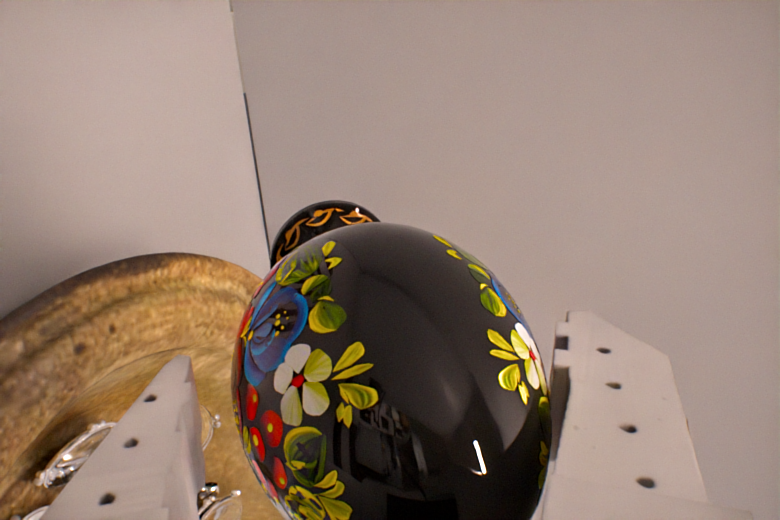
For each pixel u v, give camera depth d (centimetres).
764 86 24.2
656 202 26.9
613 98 26.6
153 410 9.0
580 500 5.7
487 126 29.1
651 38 25.4
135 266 21.6
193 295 23.7
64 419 22.7
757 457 27.8
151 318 21.7
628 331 28.8
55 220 24.3
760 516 28.4
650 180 26.8
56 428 22.9
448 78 29.3
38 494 22.8
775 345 26.4
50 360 18.4
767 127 24.5
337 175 33.1
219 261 25.3
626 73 26.1
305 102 32.8
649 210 27.1
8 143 22.6
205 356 25.9
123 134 27.1
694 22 24.6
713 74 24.8
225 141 32.9
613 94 26.5
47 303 18.6
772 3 23.4
